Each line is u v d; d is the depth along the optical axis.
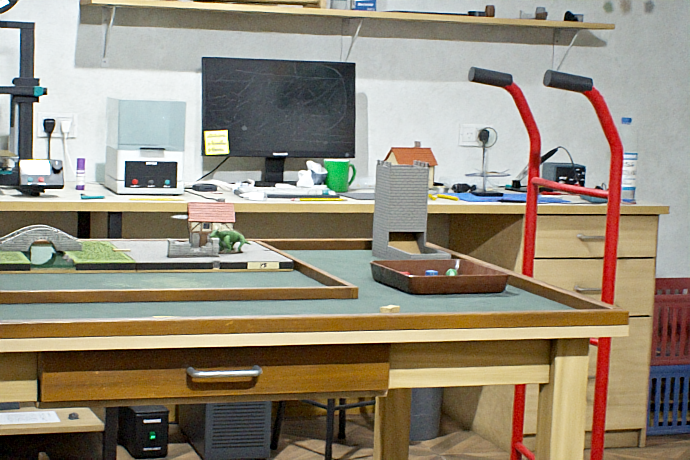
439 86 4.892
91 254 2.786
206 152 4.488
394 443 3.151
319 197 4.272
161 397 2.192
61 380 2.141
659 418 4.806
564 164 4.882
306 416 4.860
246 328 2.165
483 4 4.906
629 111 5.126
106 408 4.063
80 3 4.463
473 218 4.743
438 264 2.792
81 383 2.150
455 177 4.949
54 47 4.481
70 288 2.504
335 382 2.276
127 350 2.166
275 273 2.774
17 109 4.203
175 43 4.596
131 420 4.291
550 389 2.410
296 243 3.123
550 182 3.038
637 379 4.573
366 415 4.906
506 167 5.004
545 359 2.408
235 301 2.438
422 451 4.478
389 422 3.142
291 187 4.448
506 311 2.310
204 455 4.234
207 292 2.430
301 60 4.594
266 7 4.433
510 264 4.483
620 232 4.493
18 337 2.062
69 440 4.444
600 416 2.870
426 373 2.344
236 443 4.243
